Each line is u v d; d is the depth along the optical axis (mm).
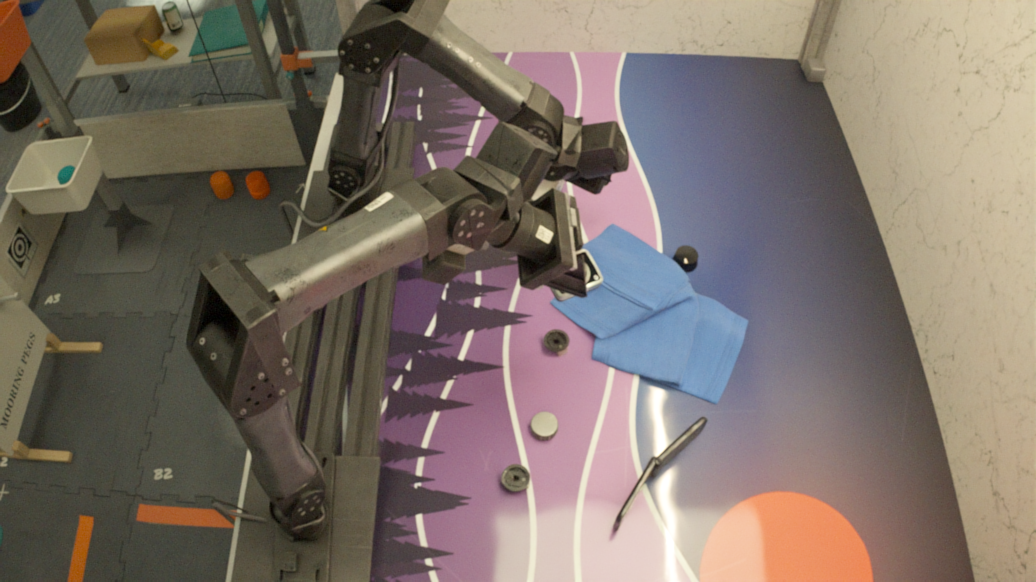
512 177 725
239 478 1876
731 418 1042
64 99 2388
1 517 1783
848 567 909
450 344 1122
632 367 1084
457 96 1447
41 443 1923
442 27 869
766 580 906
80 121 2307
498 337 1128
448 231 690
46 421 1965
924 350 1077
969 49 903
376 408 1022
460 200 677
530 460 1013
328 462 955
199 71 2896
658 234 1237
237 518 968
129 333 2142
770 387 1069
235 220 2394
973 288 934
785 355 1099
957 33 930
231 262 589
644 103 1428
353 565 885
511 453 1020
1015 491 810
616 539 947
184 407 1997
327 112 1436
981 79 882
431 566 930
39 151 1965
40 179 1997
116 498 1834
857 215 1259
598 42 1503
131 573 1715
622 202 1279
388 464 1012
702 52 1516
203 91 2816
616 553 936
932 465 986
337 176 1101
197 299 596
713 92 1448
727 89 1454
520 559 934
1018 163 812
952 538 920
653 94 1444
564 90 1452
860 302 1152
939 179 1021
